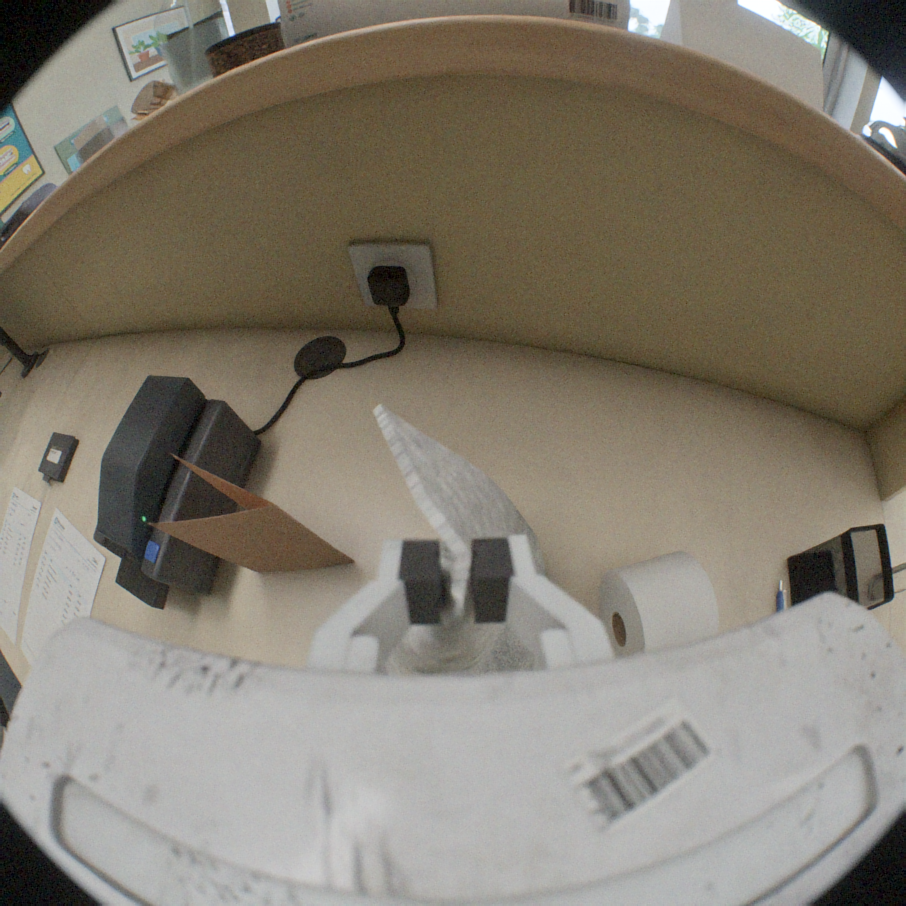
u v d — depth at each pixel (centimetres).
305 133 22.5
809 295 23.7
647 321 34.9
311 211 30.4
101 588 32.1
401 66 10.4
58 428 45.2
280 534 23.7
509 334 41.9
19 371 60.1
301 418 40.3
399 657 18.4
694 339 34.8
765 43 8.4
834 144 6.4
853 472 32.2
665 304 32.2
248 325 48.1
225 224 31.9
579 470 35.6
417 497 11.7
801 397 35.4
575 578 31.3
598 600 29.2
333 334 45.7
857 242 16.0
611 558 31.7
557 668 5.7
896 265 14.5
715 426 36.7
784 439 35.3
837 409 34.0
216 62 10.0
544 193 25.6
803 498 31.9
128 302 45.0
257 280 39.8
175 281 40.5
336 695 5.1
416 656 14.5
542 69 9.7
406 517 34.7
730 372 36.9
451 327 42.8
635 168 21.2
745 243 22.9
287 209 30.2
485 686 5.4
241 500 26.7
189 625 30.5
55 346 59.6
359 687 5.3
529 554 9.3
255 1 91.5
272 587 32.3
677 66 7.5
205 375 45.0
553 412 38.6
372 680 5.5
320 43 9.0
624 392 39.2
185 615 31.0
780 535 30.5
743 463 34.5
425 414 39.4
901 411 26.1
